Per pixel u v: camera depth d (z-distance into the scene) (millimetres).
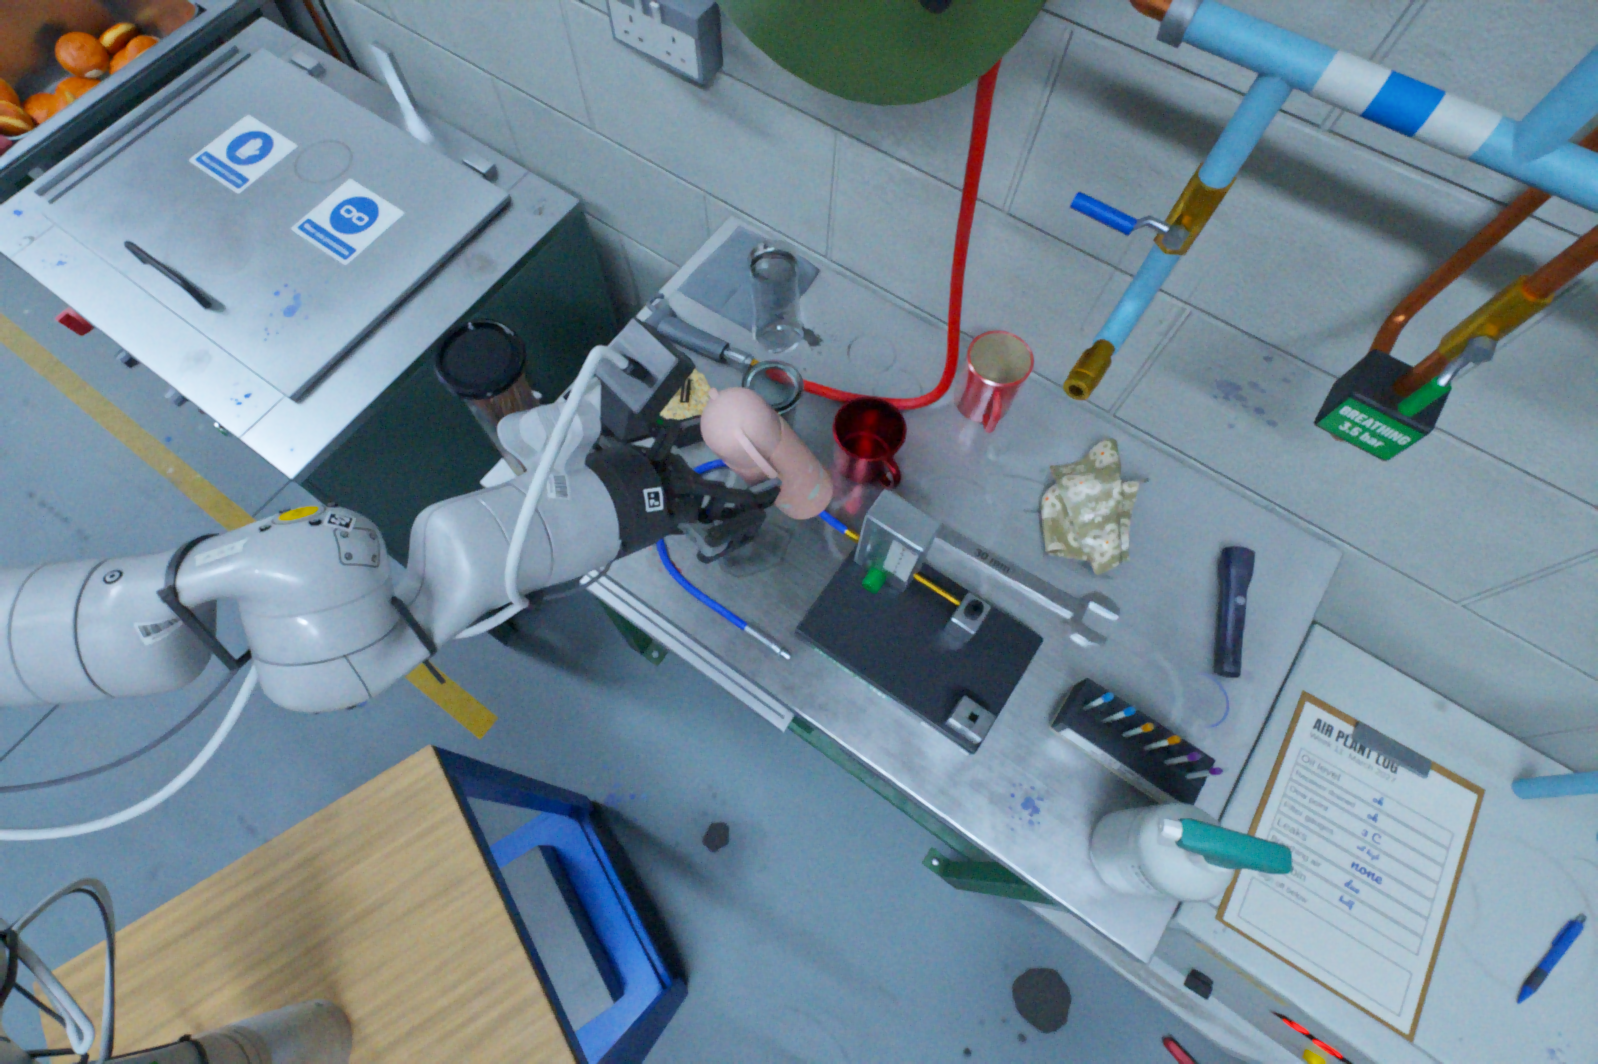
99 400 2168
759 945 1627
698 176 1207
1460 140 442
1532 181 438
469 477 1385
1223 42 476
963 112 840
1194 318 864
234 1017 842
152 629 373
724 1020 1577
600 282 1392
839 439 1046
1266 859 624
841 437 1048
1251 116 499
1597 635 866
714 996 1593
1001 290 1007
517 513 467
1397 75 448
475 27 1259
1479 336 509
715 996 1593
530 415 508
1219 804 873
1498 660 983
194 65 1465
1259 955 921
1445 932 926
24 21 1614
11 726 1830
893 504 835
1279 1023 1028
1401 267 694
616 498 511
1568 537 797
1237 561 946
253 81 1325
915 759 898
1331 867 952
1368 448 618
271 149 1264
